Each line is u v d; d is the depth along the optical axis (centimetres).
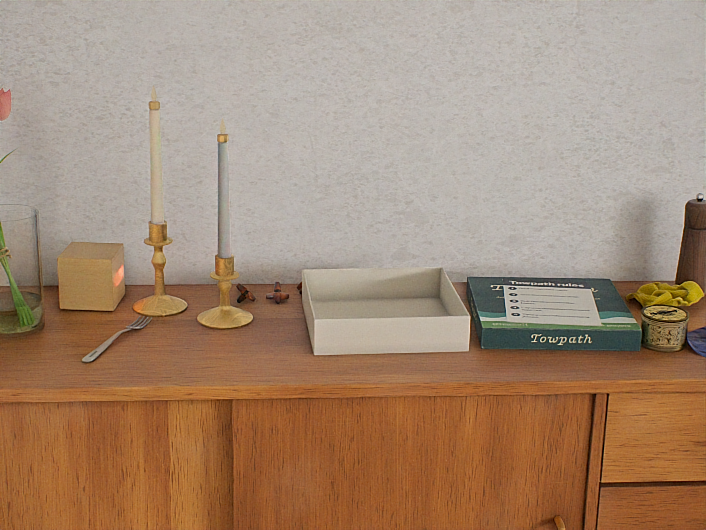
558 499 195.4
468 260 229.2
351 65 216.5
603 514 196.2
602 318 202.5
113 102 215.4
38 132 216.1
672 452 193.7
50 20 210.4
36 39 211.2
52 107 214.9
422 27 215.4
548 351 198.2
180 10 211.5
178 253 224.6
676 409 191.4
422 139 221.5
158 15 211.5
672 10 217.7
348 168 222.1
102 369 188.2
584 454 193.3
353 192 223.6
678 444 193.3
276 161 220.8
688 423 192.3
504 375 188.8
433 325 195.5
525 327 198.1
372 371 189.3
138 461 190.5
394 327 194.9
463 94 219.6
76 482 190.8
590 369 191.6
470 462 192.3
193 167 220.0
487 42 217.1
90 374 186.4
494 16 215.8
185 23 212.2
